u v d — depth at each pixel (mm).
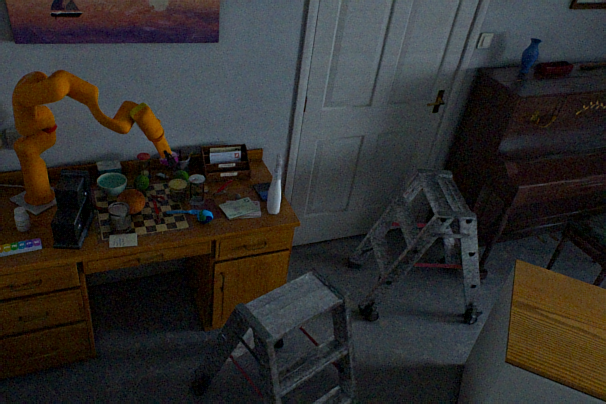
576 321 2158
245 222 2459
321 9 2558
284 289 2126
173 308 2946
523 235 3788
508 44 3144
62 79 1993
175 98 2541
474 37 2998
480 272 3375
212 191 2622
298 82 2738
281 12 2488
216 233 2370
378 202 3561
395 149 3314
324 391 2646
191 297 3026
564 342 2058
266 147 2915
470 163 3302
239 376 2652
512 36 3119
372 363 2820
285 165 3043
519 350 1995
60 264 2137
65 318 2335
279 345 2781
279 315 2014
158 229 2343
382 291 2970
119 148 2587
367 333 2979
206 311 2732
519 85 2981
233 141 2809
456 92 3195
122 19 2219
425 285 3357
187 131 2670
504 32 3078
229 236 2394
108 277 3014
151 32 2293
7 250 2095
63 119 2401
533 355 1985
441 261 3490
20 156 2218
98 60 2305
